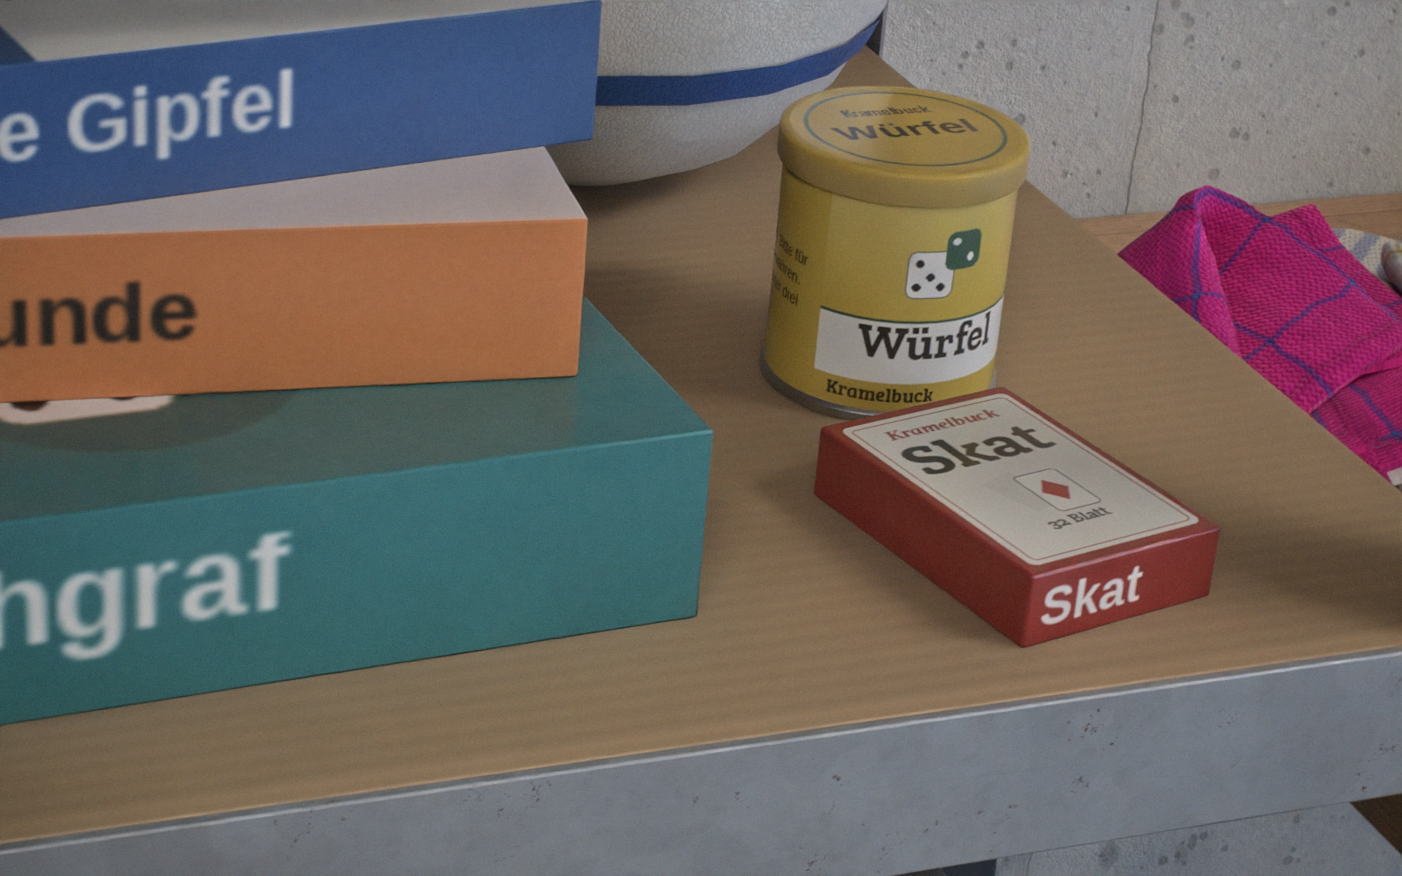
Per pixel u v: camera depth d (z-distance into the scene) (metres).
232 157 0.787
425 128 0.812
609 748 0.757
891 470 0.853
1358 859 1.615
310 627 0.768
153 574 0.743
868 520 0.863
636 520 0.795
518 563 0.786
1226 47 1.357
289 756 0.743
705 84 0.986
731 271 1.022
